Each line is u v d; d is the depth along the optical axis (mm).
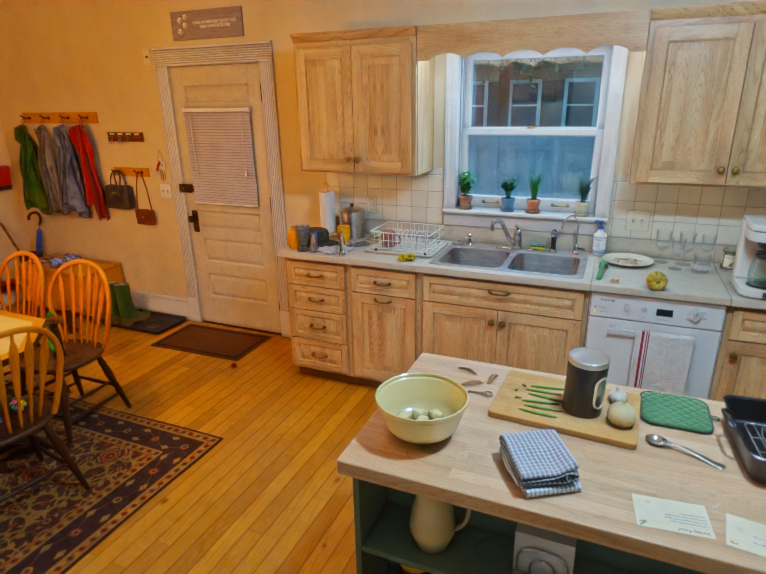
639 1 2780
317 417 3231
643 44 2562
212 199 4213
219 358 4002
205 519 2450
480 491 1270
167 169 4327
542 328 2893
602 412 1546
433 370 1844
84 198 4684
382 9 3292
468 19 3122
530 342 2936
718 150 2560
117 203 4496
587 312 2784
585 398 1495
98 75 4305
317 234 3435
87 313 3213
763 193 2822
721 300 2480
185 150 4199
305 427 3134
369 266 3145
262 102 3784
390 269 3152
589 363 1465
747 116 2476
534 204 3267
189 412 3305
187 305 4681
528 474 1235
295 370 3805
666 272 2842
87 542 2323
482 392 1684
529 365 2980
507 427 1517
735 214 2900
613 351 2777
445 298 3051
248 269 4320
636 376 2718
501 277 2854
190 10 3788
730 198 2886
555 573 1363
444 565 1429
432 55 2952
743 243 2548
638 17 2537
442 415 1512
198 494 2608
